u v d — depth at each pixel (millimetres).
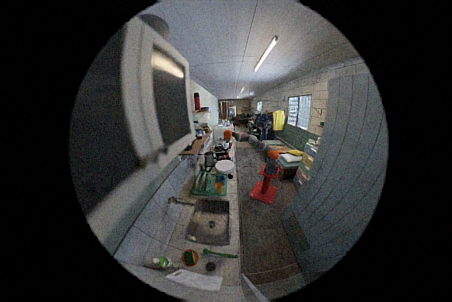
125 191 116
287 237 803
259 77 2254
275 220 1109
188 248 383
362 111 189
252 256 668
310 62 914
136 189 147
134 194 138
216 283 161
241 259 646
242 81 2742
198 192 901
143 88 162
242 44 861
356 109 226
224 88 3730
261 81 2620
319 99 1263
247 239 902
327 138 501
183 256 317
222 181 944
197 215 728
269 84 2871
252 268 521
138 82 140
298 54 828
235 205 757
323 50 504
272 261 555
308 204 645
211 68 1657
